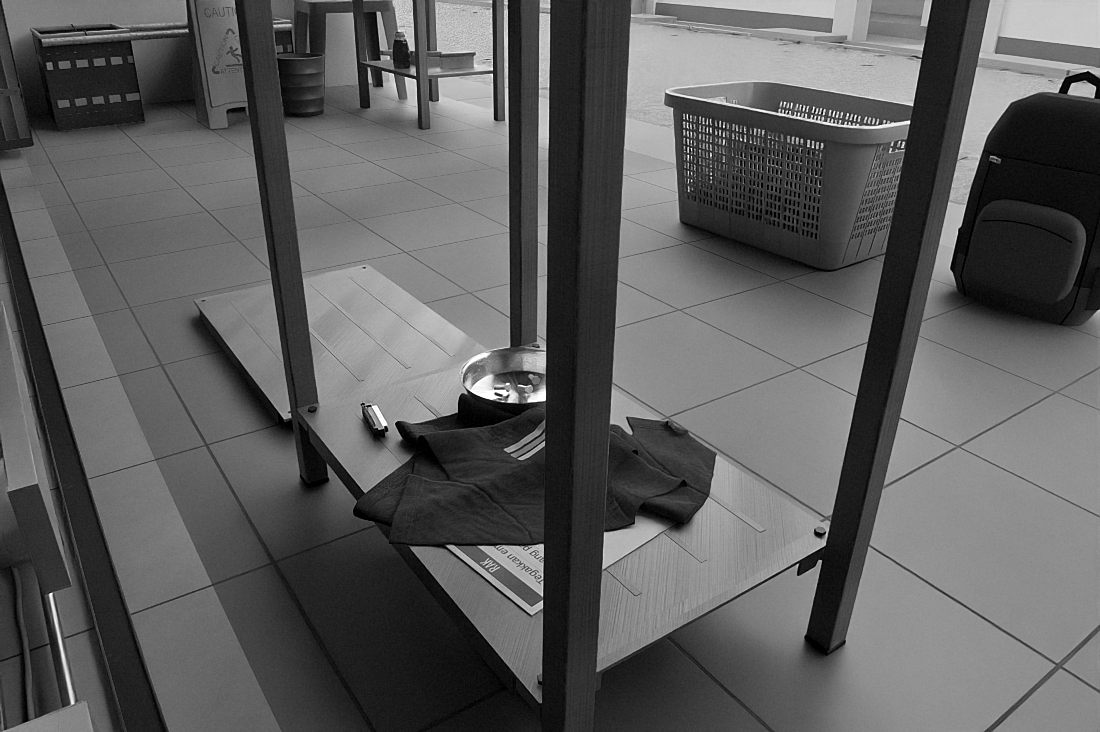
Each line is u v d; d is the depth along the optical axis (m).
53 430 1.176
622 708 0.762
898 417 0.713
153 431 1.186
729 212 1.983
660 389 1.325
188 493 1.053
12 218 2.101
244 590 0.895
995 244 1.595
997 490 1.082
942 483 1.096
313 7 3.562
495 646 0.672
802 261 1.862
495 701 0.768
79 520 0.990
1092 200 1.471
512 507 0.834
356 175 2.546
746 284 1.751
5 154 2.819
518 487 0.851
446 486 0.858
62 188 2.401
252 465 1.113
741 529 0.813
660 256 1.902
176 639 0.827
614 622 0.698
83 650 0.809
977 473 1.118
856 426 0.721
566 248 0.441
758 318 1.589
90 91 3.179
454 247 1.939
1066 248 1.502
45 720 0.508
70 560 0.930
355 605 0.878
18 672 0.779
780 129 1.743
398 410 1.014
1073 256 1.500
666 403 1.285
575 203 0.424
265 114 0.861
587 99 0.400
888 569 0.940
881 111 1.965
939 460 1.147
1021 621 0.864
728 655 0.822
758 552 0.782
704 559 0.772
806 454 1.158
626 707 0.763
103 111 3.233
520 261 1.128
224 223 2.092
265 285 1.632
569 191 0.425
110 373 1.346
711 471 0.901
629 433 0.974
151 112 3.549
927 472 1.120
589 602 0.555
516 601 0.717
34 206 2.230
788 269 1.839
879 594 0.903
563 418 0.487
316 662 0.806
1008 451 1.170
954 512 1.038
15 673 0.778
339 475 0.925
